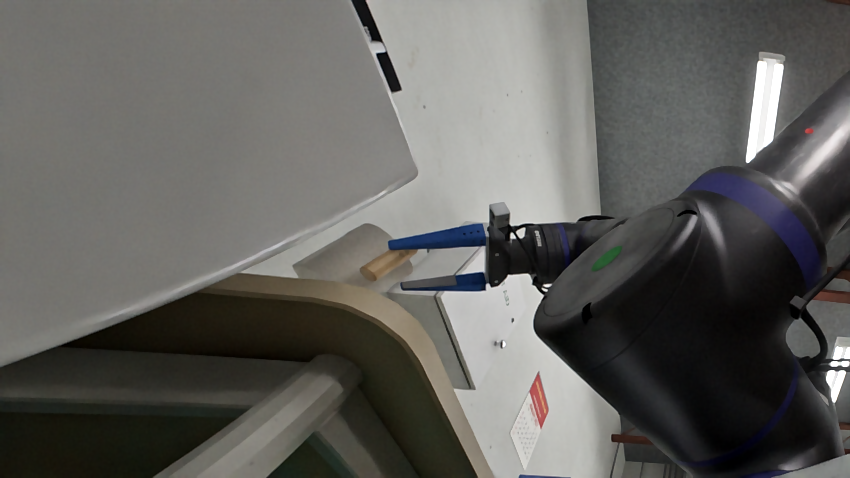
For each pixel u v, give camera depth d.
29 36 0.174
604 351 0.296
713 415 0.347
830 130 0.419
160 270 0.204
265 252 0.244
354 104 0.291
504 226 0.670
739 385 0.346
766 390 0.366
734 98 2.693
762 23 2.415
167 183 0.205
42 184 0.176
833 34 2.459
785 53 2.525
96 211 0.187
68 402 0.300
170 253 0.207
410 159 0.348
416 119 1.135
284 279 0.324
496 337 1.453
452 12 1.238
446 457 0.446
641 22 2.389
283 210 0.251
